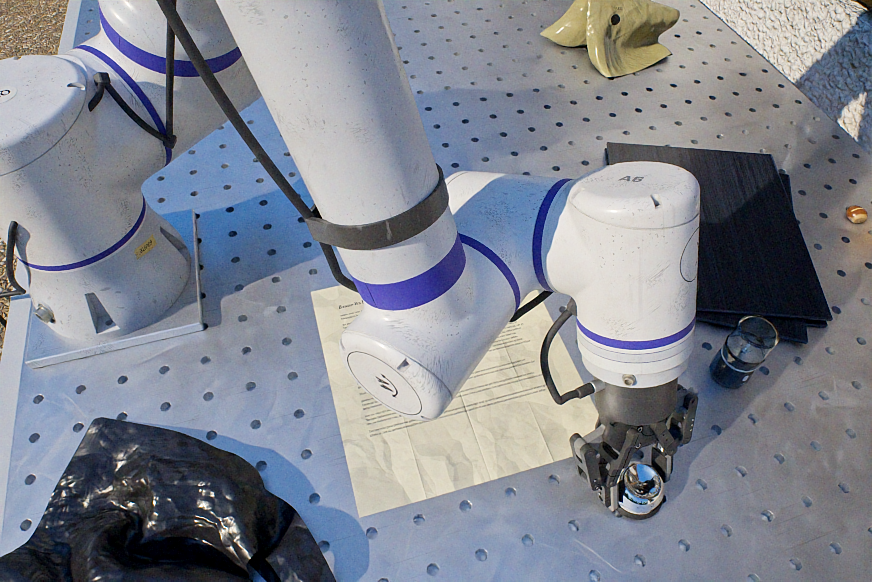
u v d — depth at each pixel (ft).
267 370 2.400
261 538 1.935
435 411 1.496
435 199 1.310
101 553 1.765
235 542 1.866
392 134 1.176
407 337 1.432
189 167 3.143
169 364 2.416
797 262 2.675
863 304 2.596
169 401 2.315
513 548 1.986
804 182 3.076
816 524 2.021
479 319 1.538
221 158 3.185
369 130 1.145
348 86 1.085
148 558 1.893
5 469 2.151
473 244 1.607
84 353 2.413
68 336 2.418
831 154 3.216
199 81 2.127
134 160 2.135
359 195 1.222
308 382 2.368
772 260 2.682
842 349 2.454
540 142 3.260
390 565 1.954
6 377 2.387
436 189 1.311
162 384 2.360
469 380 2.372
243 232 2.857
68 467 2.121
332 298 2.617
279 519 2.039
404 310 1.430
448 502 2.081
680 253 1.480
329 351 2.454
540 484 2.119
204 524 1.916
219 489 1.950
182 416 2.277
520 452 2.191
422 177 1.270
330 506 2.072
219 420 2.268
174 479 1.973
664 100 3.501
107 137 2.022
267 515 2.006
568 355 2.441
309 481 2.126
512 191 1.712
